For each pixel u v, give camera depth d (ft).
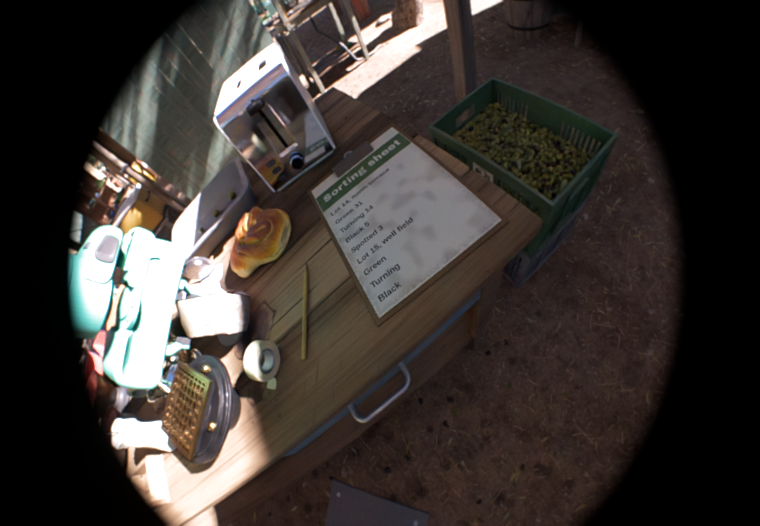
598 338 2.798
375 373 0.971
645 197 3.114
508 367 3.135
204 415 0.896
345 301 1.154
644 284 2.748
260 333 1.275
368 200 1.329
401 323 1.012
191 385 1.038
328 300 1.192
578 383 2.713
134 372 0.825
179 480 1.108
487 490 2.644
